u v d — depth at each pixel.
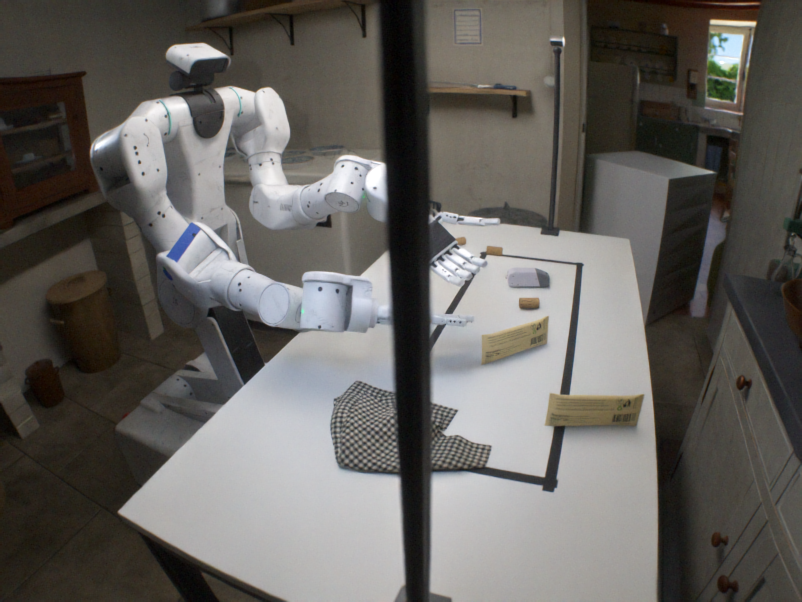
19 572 1.175
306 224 1.100
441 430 0.745
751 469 0.734
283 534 0.572
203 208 1.080
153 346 2.457
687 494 1.115
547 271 1.285
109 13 2.119
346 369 0.911
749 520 0.687
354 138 2.655
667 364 2.153
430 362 0.309
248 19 2.372
